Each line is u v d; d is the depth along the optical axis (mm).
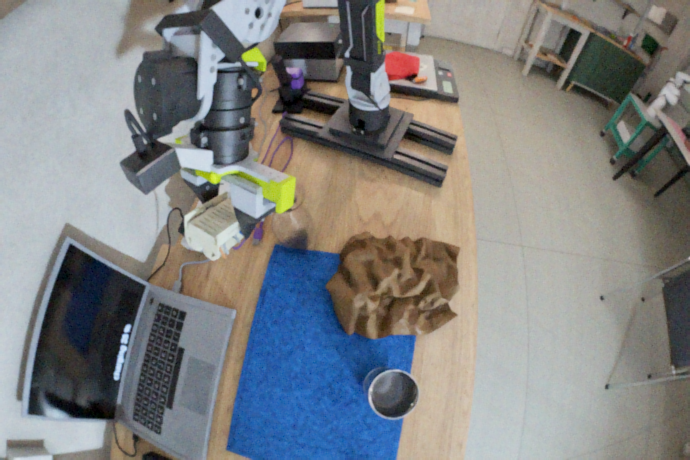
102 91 304
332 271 499
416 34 866
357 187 593
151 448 318
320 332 446
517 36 2246
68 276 272
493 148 1683
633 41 1452
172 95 152
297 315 459
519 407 940
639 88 2314
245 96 223
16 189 180
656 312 1066
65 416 209
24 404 140
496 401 967
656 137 1075
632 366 933
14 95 138
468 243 529
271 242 530
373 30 358
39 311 211
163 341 413
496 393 985
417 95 756
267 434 358
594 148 1785
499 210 1441
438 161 633
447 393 395
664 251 1286
